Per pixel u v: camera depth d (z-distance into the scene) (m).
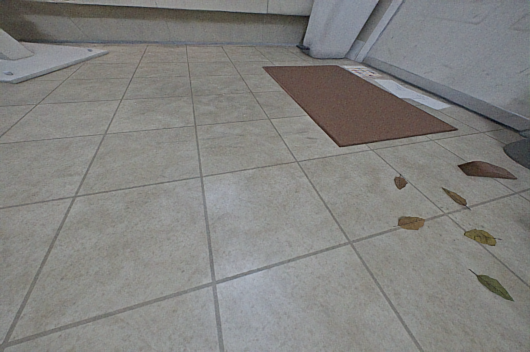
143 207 0.216
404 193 0.258
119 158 0.272
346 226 0.215
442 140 0.365
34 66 0.478
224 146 0.308
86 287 0.158
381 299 0.165
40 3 0.576
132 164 0.265
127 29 0.696
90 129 0.318
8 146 0.275
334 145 0.330
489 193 0.268
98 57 0.596
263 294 0.162
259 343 0.140
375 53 0.681
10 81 0.415
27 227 0.191
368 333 0.148
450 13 0.453
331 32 0.649
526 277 0.187
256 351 0.137
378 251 0.196
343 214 0.227
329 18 0.608
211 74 0.550
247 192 0.242
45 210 0.206
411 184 0.272
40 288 0.155
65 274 0.164
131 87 0.450
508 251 0.206
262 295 0.162
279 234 0.203
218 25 0.754
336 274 0.178
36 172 0.244
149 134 0.319
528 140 0.324
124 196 0.226
